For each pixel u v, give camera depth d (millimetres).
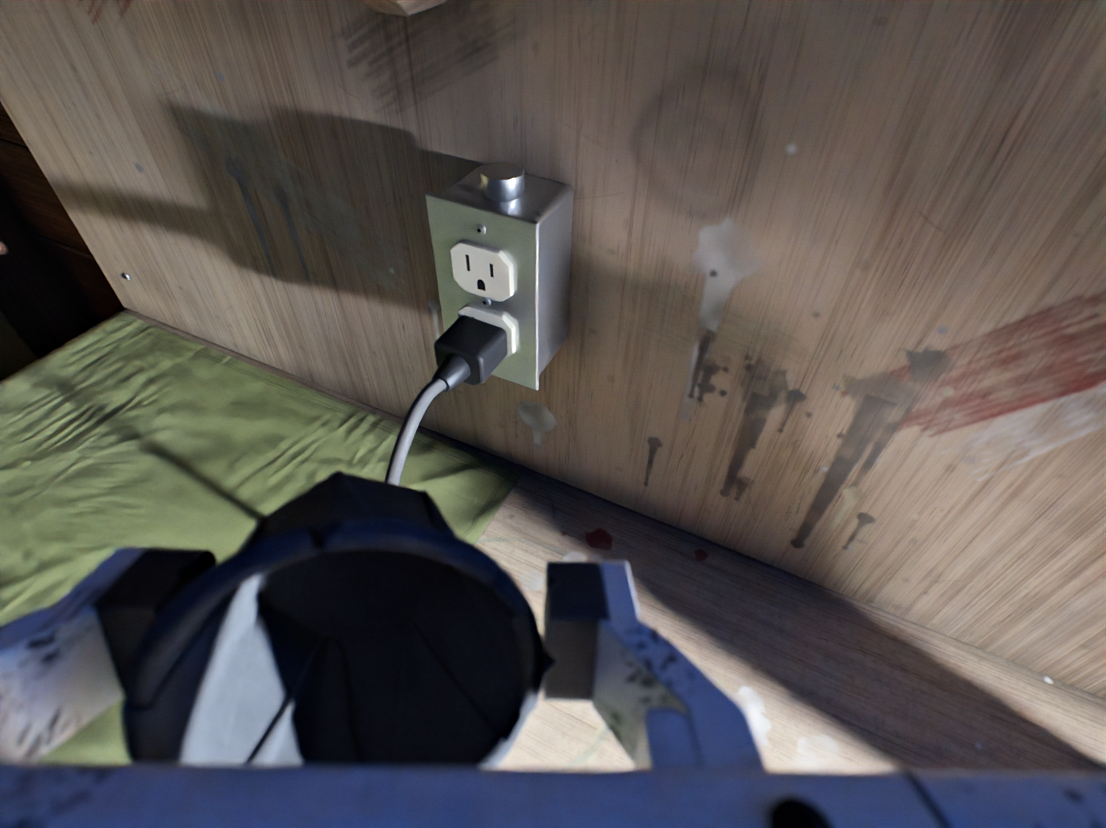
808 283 288
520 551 444
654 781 60
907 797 60
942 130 226
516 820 55
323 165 375
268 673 115
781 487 383
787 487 381
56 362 565
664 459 414
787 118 246
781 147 254
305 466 491
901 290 271
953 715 373
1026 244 238
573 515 467
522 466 499
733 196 276
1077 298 243
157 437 507
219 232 468
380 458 499
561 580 101
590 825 55
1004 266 247
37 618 85
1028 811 59
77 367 564
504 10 267
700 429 381
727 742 73
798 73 234
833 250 272
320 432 517
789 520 399
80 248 803
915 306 273
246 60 348
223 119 387
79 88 429
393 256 400
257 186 414
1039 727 369
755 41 234
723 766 70
